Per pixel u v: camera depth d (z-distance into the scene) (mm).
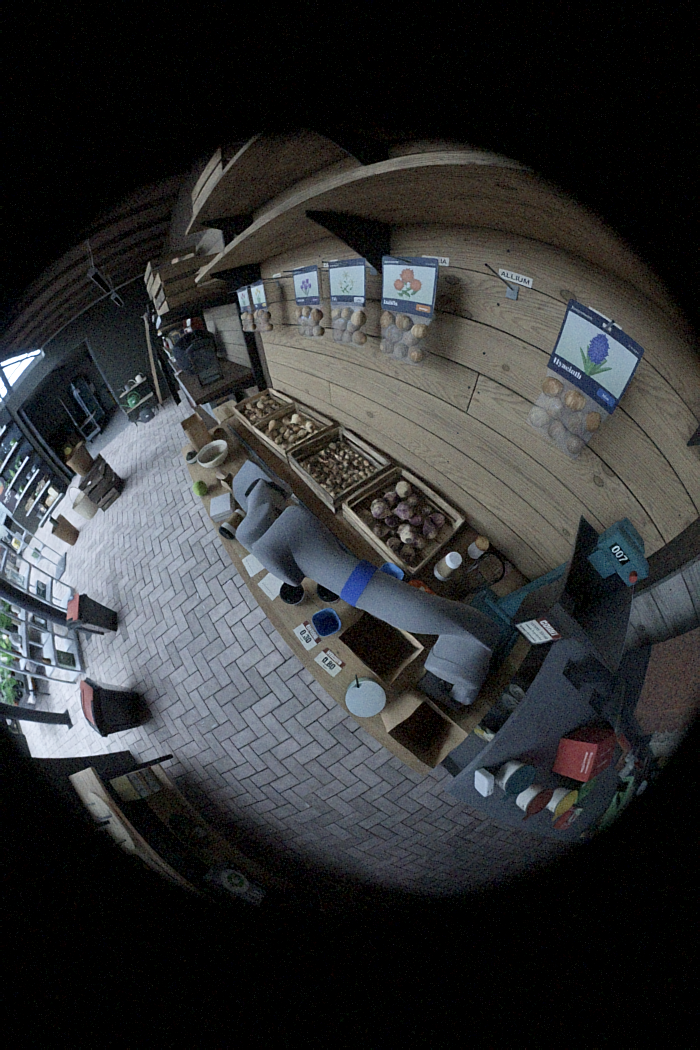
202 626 1342
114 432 3332
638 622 234
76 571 1498
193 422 1002
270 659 1250
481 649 175
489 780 255
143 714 881
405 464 822
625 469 211
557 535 447
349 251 324
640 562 145
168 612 1377
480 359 366
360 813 635
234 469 943
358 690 446
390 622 182
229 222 247
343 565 205
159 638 1258
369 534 684
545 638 314
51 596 914
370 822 579
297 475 900
